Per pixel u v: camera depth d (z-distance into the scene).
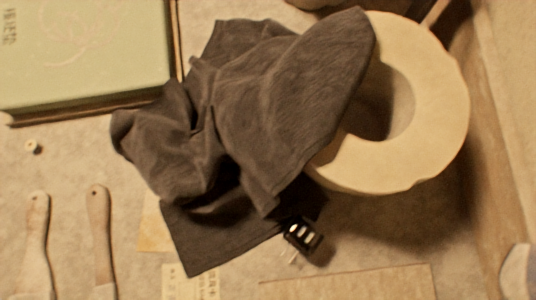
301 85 0.302
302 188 0.389
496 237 0.375
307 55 0.309
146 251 0.417
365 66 0.305
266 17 0.490
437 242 0.419
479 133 0.387
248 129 0.327
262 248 0.419
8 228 0.427
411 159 0.294
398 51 0.321
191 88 0.458
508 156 0.343
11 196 0.436
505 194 0.353
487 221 0.389
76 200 0.434
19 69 0.431
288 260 0.416
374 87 0.381
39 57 0.435
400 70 0.323
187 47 0.480
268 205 0.355
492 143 0.366
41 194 0.425
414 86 0.318
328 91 0.289
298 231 0.378
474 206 0.412
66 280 0.413
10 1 0.453
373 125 0.429
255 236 0.418
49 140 0.452
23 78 0.429
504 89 0.357
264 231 0.420
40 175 0.441
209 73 0.430
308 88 0.298
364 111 0.433
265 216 0.357
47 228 0.426
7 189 0.438
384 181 0.290
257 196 0.362
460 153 0.431
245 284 0.410
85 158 0.446
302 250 0.378
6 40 0.440
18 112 0.438
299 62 0.308
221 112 0.349
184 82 0.455
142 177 0.407
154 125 0.406
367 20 0.306
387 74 0.342
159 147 0.389
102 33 0.442
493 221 0.378
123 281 0.412
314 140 0.281
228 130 0.341
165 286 0.410
